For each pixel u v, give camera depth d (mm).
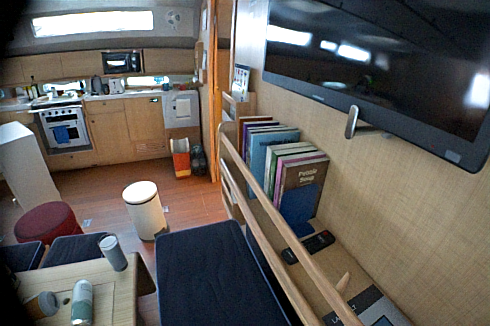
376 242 405
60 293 447
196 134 2747
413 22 197
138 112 2244
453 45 167
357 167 433
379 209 392
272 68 512
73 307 392
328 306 357
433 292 294
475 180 234
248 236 1003
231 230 809
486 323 213
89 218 1547
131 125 2263
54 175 1949
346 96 312
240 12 934
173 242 708
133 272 584
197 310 507
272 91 735
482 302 222
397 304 362
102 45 2030
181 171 2278
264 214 575
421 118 213
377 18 237
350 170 452
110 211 1680
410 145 319
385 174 371
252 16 810
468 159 173
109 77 2258
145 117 2312
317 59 357
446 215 274
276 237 505
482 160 162
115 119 2136
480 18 139
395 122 244
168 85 2331
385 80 246
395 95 237
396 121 243
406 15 202
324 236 504
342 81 313
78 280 462
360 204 437
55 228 949
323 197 552
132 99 2146
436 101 194
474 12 142
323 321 330
